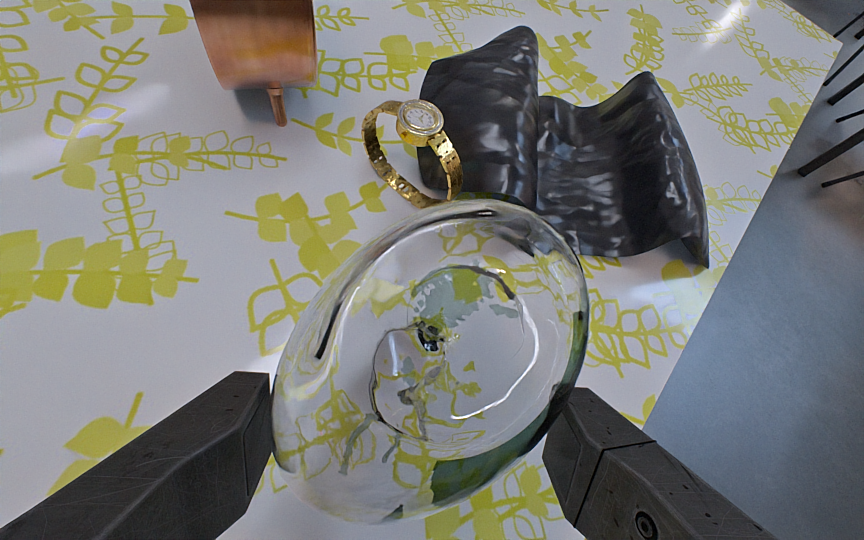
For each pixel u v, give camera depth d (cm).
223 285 19.9
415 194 24.5
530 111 23.3
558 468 10.7
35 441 15.8
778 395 113.8
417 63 29.6
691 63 37.9
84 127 21.8
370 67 28.4
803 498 102.4
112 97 22.9
